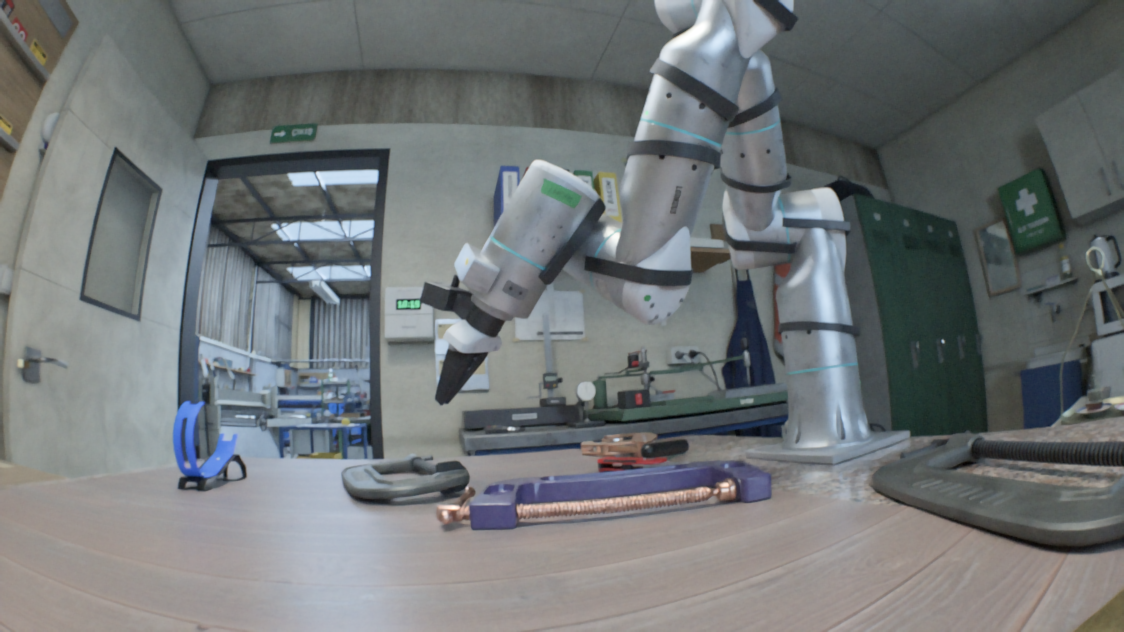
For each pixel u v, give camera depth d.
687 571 0.253
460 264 0.585
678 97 0.461
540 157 2.090
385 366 1.734
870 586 0.171
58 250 0.733
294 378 11.970
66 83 0.679
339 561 0.283
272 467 0.773
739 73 0.452
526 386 1.859
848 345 0.610
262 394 3.792
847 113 2.451
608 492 0.507
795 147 2.570
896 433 0.573
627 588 0.238
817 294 0.627
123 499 0.332
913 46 1.704
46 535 0.158
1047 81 1.294
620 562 0.286
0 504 0.155
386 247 1.829
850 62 1.958
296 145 1.808
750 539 0.294
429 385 1.763
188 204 1.507
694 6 0.460
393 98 1.967
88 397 0.866
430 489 0.517
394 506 0.492
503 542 0.351
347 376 12.614
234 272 8.067
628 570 0.269
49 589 0.099
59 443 0.694
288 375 10.835
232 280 8.003
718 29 0.425
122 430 1.027
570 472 0.735
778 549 0.261
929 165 2.393
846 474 0.445
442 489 0.532
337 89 1.906
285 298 11.477
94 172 0.863
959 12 1.339
